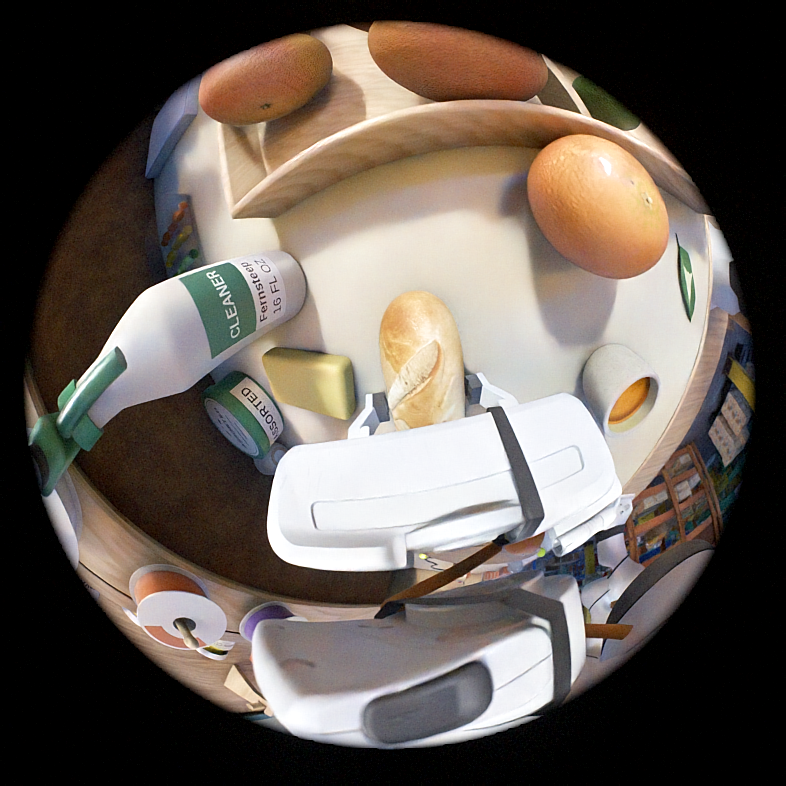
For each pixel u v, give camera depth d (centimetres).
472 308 13.6
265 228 13.1
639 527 57.5
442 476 9.1
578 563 340.4
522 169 6.5
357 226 12.1
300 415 27.0
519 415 10.6
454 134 5.3
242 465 34.5
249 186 8.4
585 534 5.4
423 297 11.5
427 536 6.5
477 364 15.9
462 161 7.5
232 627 7.2
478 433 10.4
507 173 7.1
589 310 10.3
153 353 5.5
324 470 10.4
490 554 8.7
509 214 8.9
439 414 14.0
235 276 9.4
